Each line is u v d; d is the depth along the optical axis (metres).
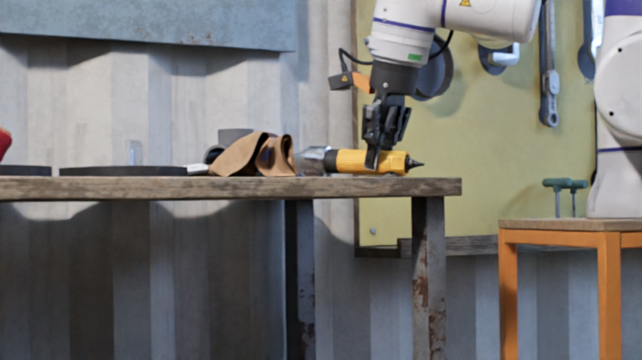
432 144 2.717
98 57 2.314
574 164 2.963
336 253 2.630
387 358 2.661
